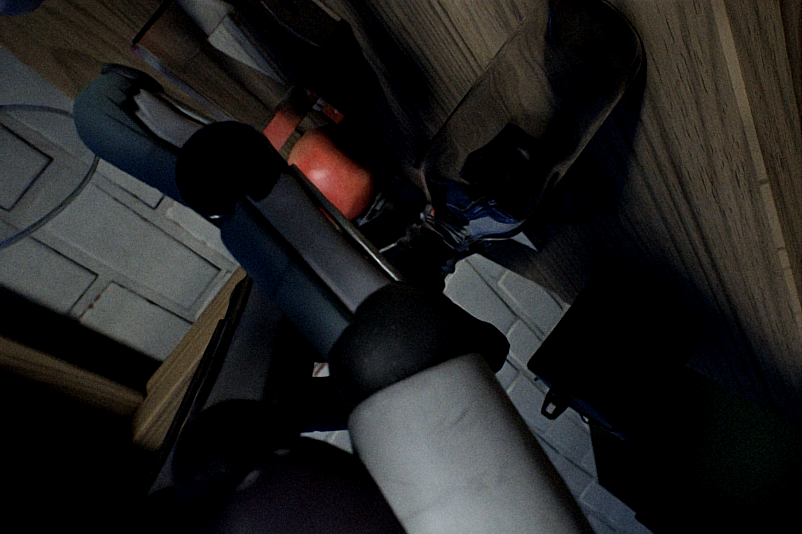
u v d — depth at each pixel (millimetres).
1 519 548
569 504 92
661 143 249
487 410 93
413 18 296
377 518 86
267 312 121
